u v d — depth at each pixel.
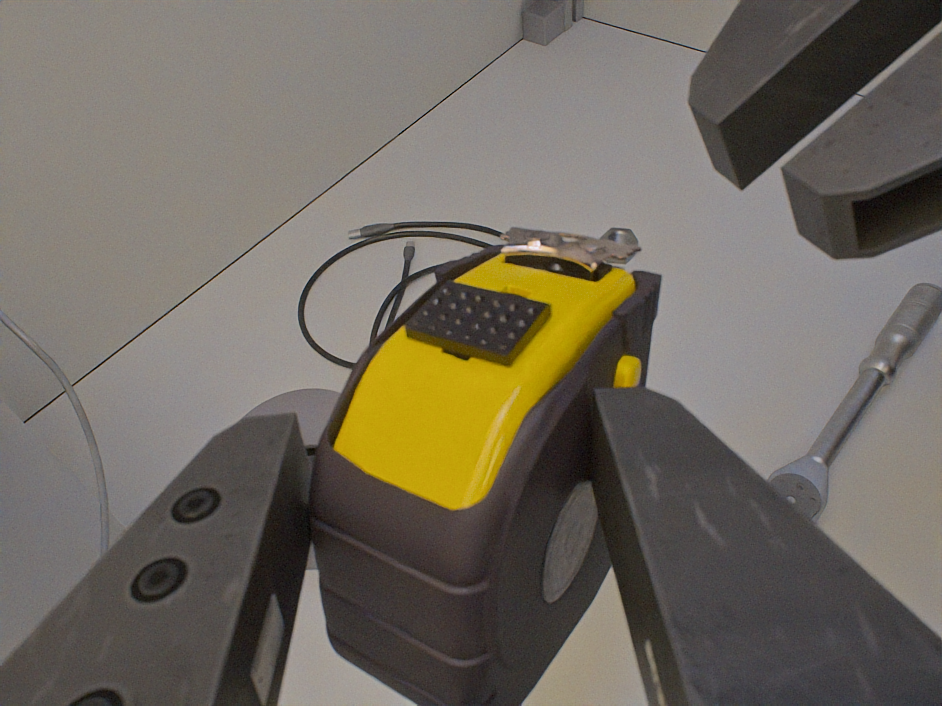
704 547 0.101
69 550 0.336
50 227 0.532
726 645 0.088
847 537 0.452
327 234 0.693
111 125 0.531
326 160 0.715
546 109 0.775
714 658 0.086
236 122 0.613
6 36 0.453
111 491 0.541
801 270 0.591
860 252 0.137
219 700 0.089
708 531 0.103
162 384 0.601
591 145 0.727
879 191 0.120
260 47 0.596
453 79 0.807
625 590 0.117
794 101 0.145
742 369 0.539
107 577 0.105
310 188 0.716
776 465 0.488
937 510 0.456
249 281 0.665
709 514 0.106
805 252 0.603
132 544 0.110
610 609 0.442
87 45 0.492
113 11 0.495
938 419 0.494
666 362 0.551
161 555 0.108
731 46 0.145
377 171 0.744
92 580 0.105
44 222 0.527
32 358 0.572
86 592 0.103
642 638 0.106
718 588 0.095
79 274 0.568
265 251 0.689
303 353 0.602
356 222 0.698
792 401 0.517
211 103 0.586
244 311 0.642
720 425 0.512
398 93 0.749
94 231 0.560
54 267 0.549
